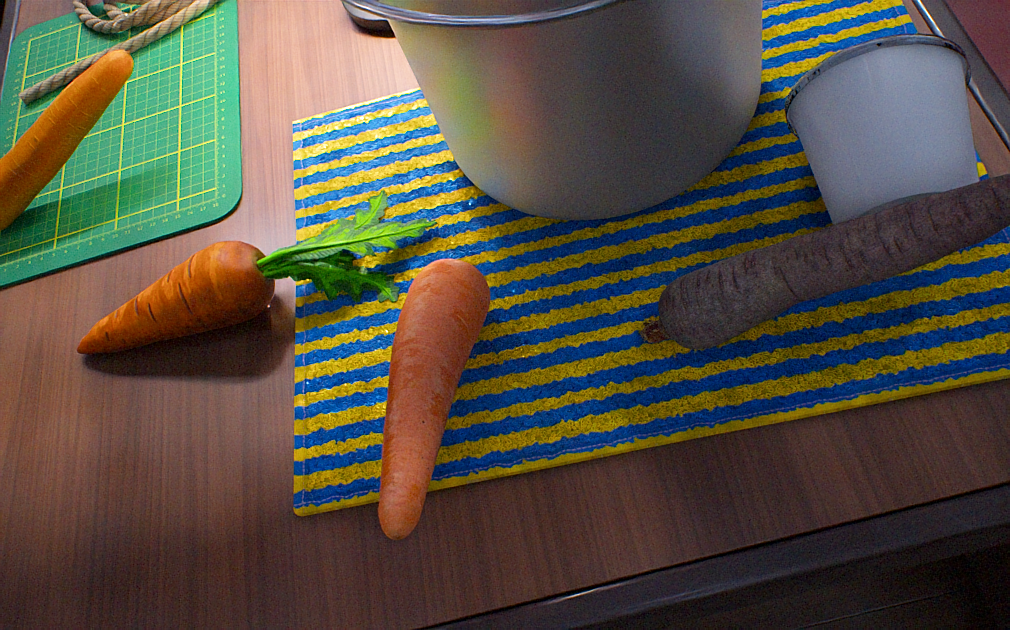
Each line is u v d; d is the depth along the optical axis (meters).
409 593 0.510
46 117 0.694
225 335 0.633
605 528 0.502
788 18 0.650
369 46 0.749
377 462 0.551
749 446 0.506
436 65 0.514
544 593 0.492
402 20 0.419
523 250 0.604
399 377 0.491
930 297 0.519
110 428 0.617
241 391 0.606
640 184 0.564
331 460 0.559
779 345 0.527
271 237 0.669
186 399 0.614
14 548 0.587
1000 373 0.488
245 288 0.596
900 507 0.471
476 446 0.541
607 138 0.526
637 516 0.501
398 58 0.733
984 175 0.550
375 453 0.554
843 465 0.488
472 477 0.531
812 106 0.520
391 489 0.435
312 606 0.520
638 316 0.558
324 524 0.544
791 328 0.530
